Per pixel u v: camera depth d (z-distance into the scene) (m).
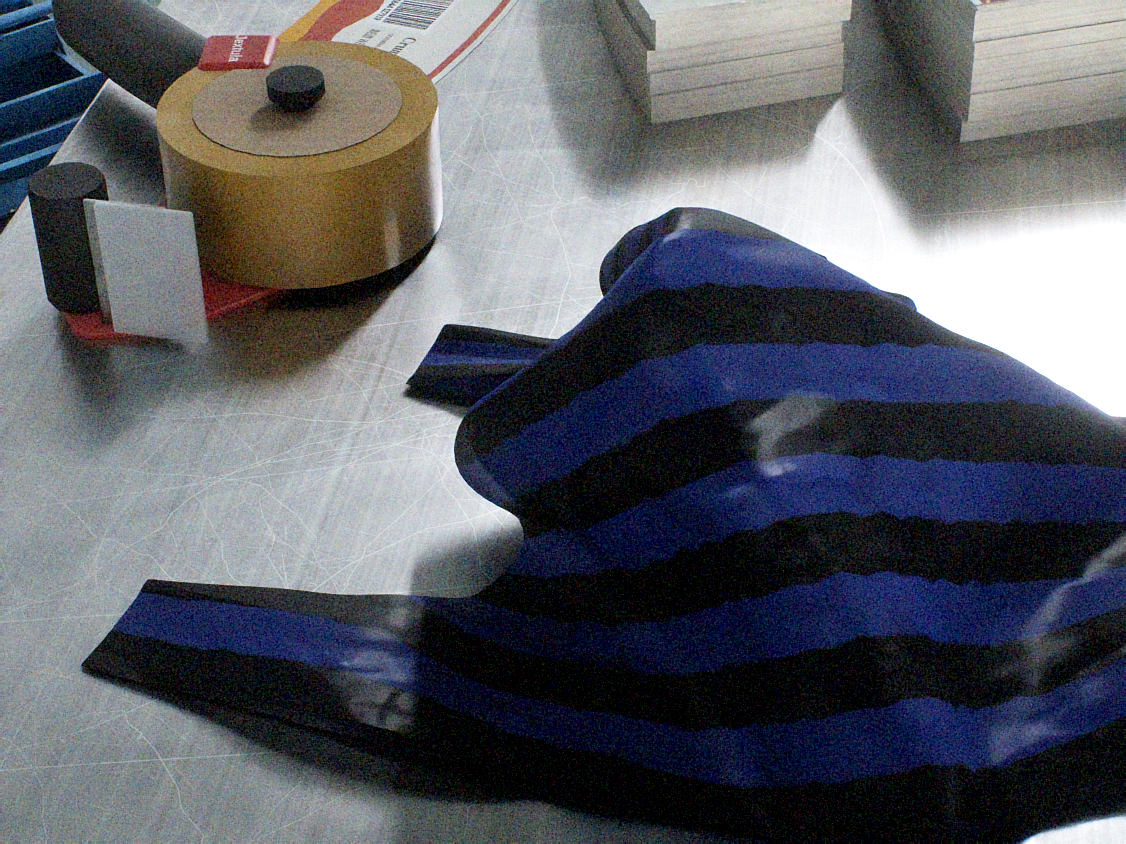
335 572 0.682
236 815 0.600
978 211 0.850
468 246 0.834
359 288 0.812
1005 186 0.865
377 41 0.973
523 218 0.850
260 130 0.800
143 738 0.624
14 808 0.603
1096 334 0.781
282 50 0.853
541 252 0.830
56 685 0.642
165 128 0.803
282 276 0.800
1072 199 0.856
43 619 0.666
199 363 0.774
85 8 0.910
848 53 0.958
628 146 0.895
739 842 0.589
